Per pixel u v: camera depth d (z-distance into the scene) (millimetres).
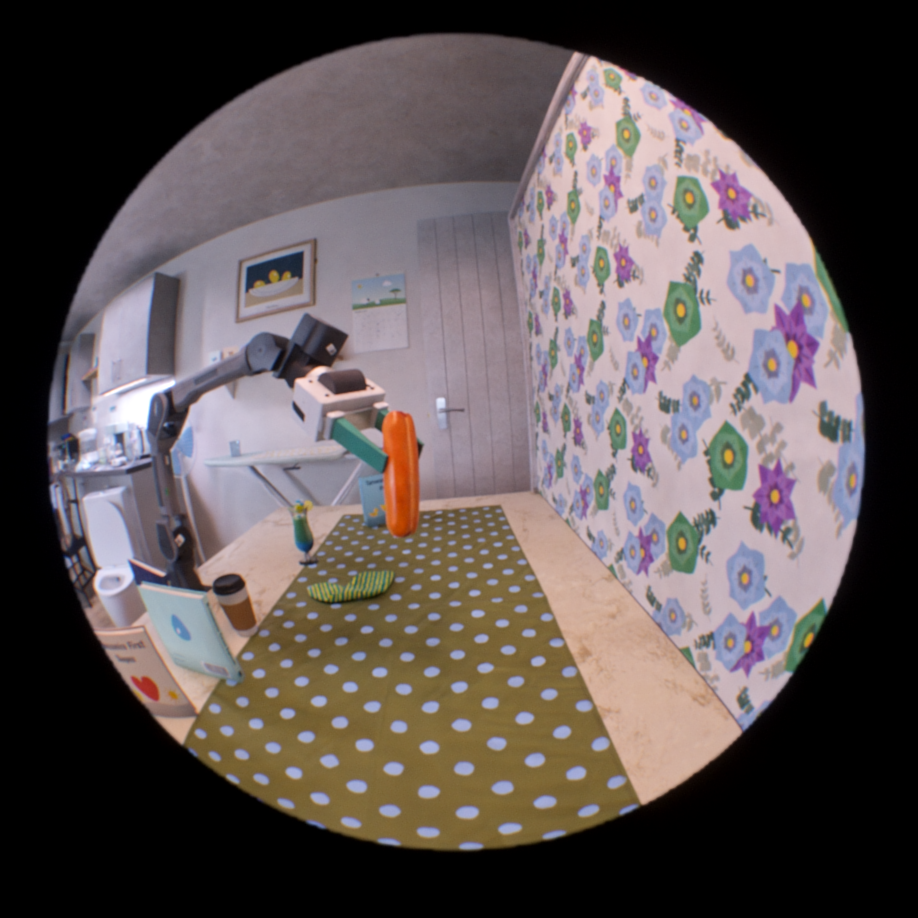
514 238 1189
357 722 329
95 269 1042
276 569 769
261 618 553
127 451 1799
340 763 252
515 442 1784
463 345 1752
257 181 1352
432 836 138
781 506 226
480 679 414
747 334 260
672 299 389
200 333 1917
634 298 490
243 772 175
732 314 277
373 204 1835
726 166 176
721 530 328
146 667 214
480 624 550
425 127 1213
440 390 1796
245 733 260
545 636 496
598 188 501
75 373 1581
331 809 164
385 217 1849
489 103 1022
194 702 278
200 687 319
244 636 482
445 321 1746
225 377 516
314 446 2020
